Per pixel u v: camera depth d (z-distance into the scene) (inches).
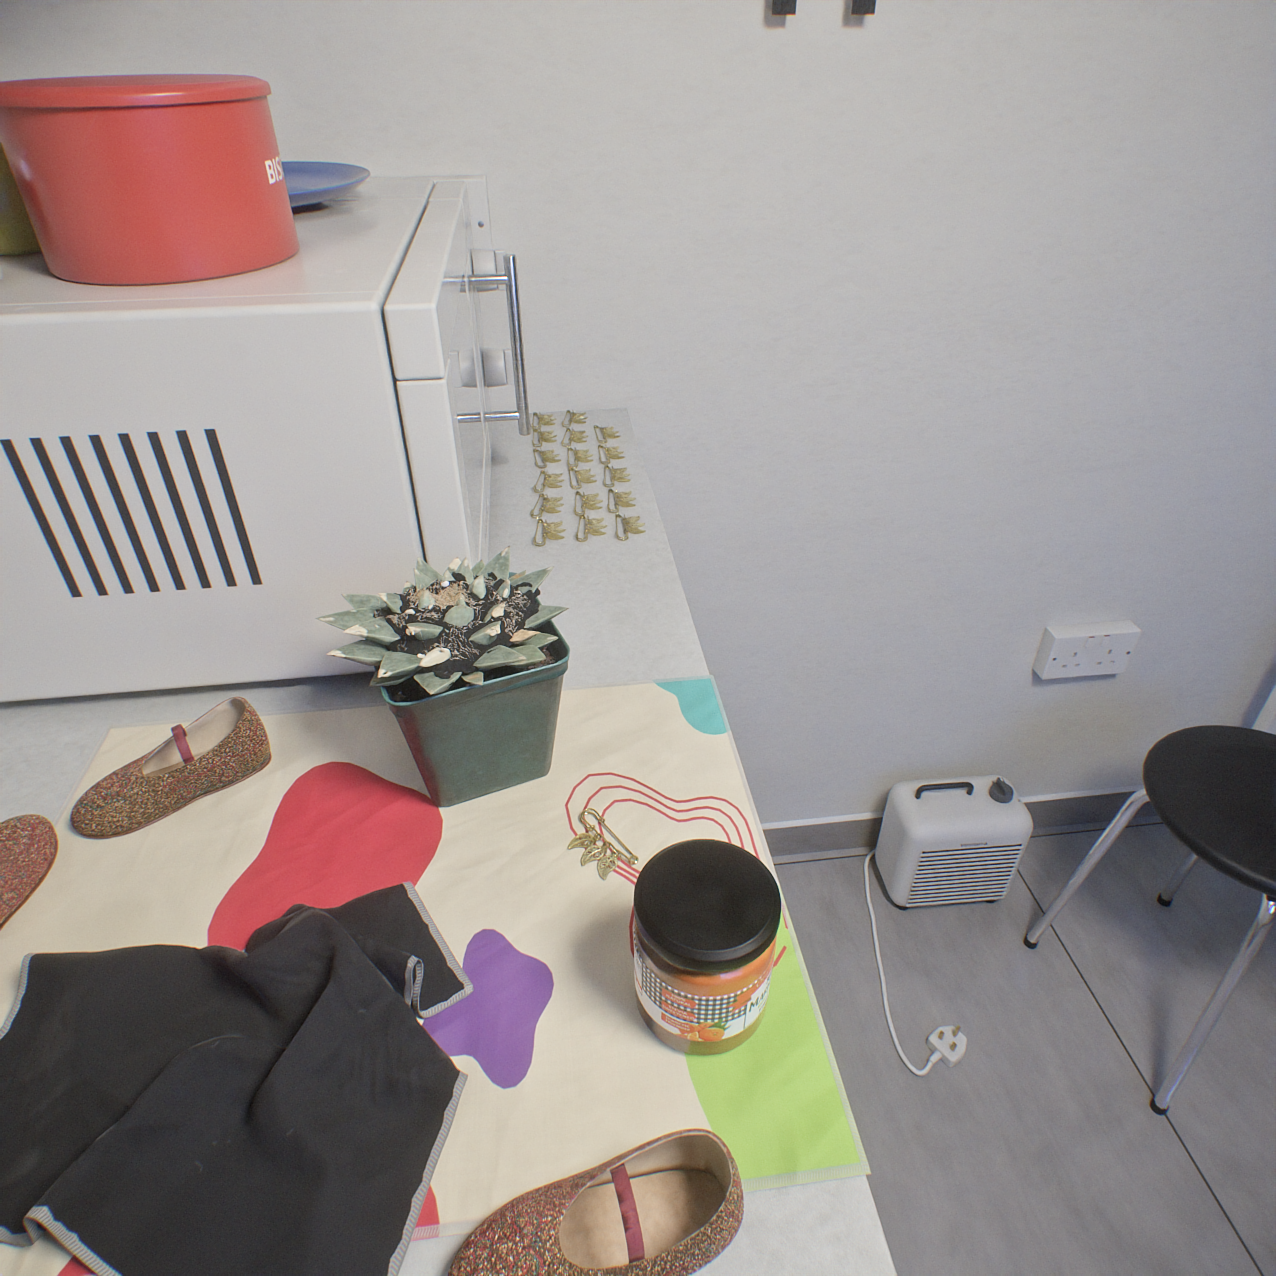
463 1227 13.43
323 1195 13.35
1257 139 38.93
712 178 36.96
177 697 24.07
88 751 22.30
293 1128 13.94
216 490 20.43
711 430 43.67
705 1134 12.99
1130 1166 46.28
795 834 62.35
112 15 31.28
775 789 59.76
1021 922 58.82
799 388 42.97
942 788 56.03
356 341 18.88
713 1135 12.86
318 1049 14.84
